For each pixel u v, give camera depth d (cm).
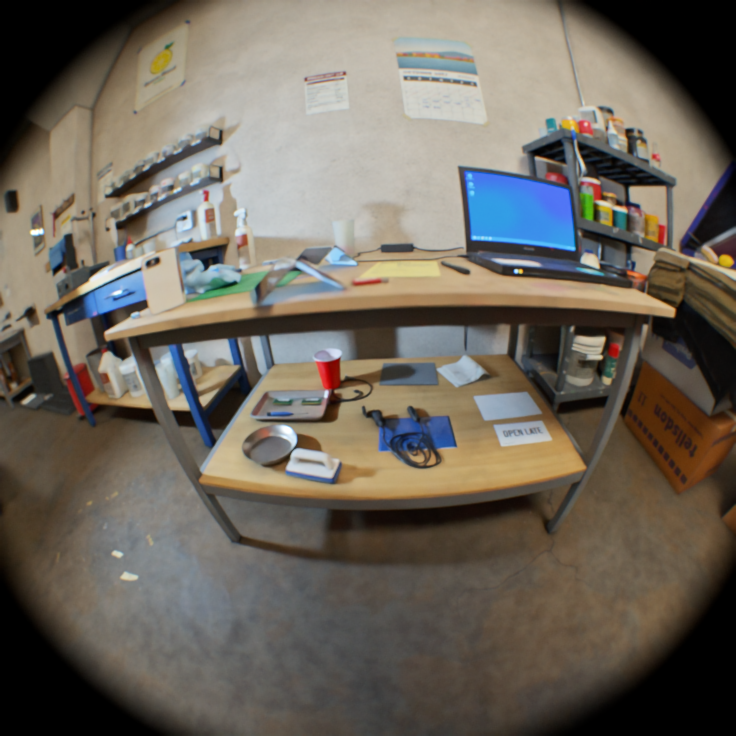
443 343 152.1
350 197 122.7
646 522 53.1
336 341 155.5
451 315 41.5
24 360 192.8
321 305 38.6
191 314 40.3
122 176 105.0
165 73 75.6
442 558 70.0
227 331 44.7
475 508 85.1
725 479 44.3
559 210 61.3
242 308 39.3
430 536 78.1
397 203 122.8
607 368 105.7
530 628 40.8
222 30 65.1
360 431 80.6
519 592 52.8
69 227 106.8
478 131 100.5
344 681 35.8
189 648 37.1
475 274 49.2
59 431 123.0
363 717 26.0
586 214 76.7
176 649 35.3
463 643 42.8
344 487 62.5
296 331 44.1
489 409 83.4
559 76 70.1
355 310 42.2
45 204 106.3
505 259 54.6
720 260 58.8
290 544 78.0
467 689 29.7
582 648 28.6
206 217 114.7
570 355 110.4
